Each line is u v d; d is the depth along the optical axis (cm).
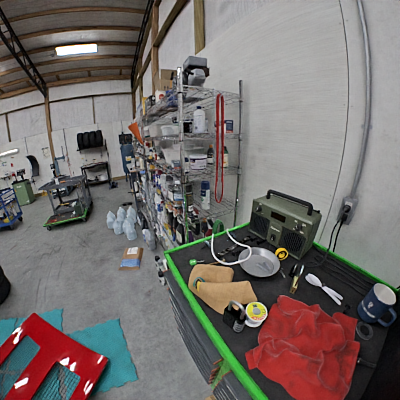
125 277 170.6
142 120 166.6
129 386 67.3
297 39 47.5
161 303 141.2
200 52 115.0
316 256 53.6
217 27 100.0
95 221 297.2
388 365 10.3
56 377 56.6
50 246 210.7
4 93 274.7
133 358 88.3
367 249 45.4
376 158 38.3
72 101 436.2
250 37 68.6
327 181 59.6
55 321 101.4
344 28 28.7
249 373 22.4
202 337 36.3
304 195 72.0
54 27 179.0
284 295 40.3
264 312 33.3
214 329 33.7
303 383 17.4
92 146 487.1
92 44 274.3
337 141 51.1
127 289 154.6
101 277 166.7
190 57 80.6
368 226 44.9
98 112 501.0
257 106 84.3
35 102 362.8
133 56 391.7
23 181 366.9
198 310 38.7
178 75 66.3
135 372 77.9
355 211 49.6
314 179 65.4
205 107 132.2
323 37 37.5
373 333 20.9
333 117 49.5
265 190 95.7
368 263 44.8
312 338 26.0
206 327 34.5
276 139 79.7
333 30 32.4
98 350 88.1
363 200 45.9
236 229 77.4
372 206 42.7
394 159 32.2
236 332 31.8
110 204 379.7
